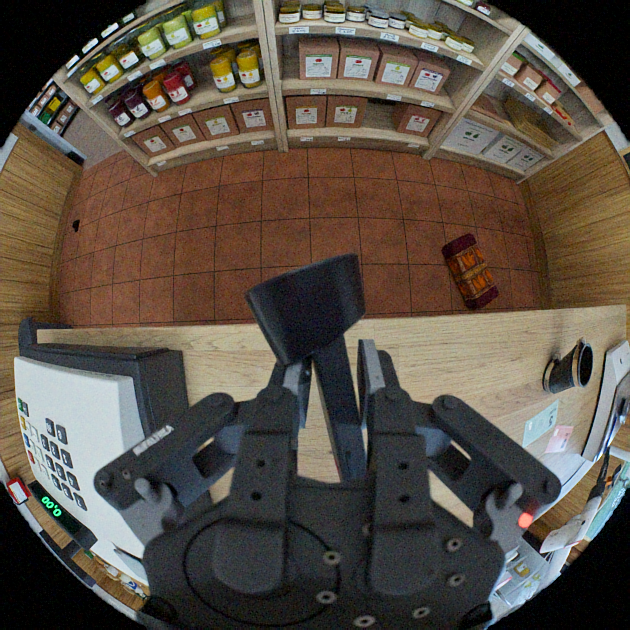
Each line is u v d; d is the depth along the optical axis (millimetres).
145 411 202
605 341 329
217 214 1225
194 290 1219
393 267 1243
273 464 51
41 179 690
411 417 69
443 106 756
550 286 1160
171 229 1218
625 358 267
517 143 867
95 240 1202
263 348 309
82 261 1198
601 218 557
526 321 319
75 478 135
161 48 324
